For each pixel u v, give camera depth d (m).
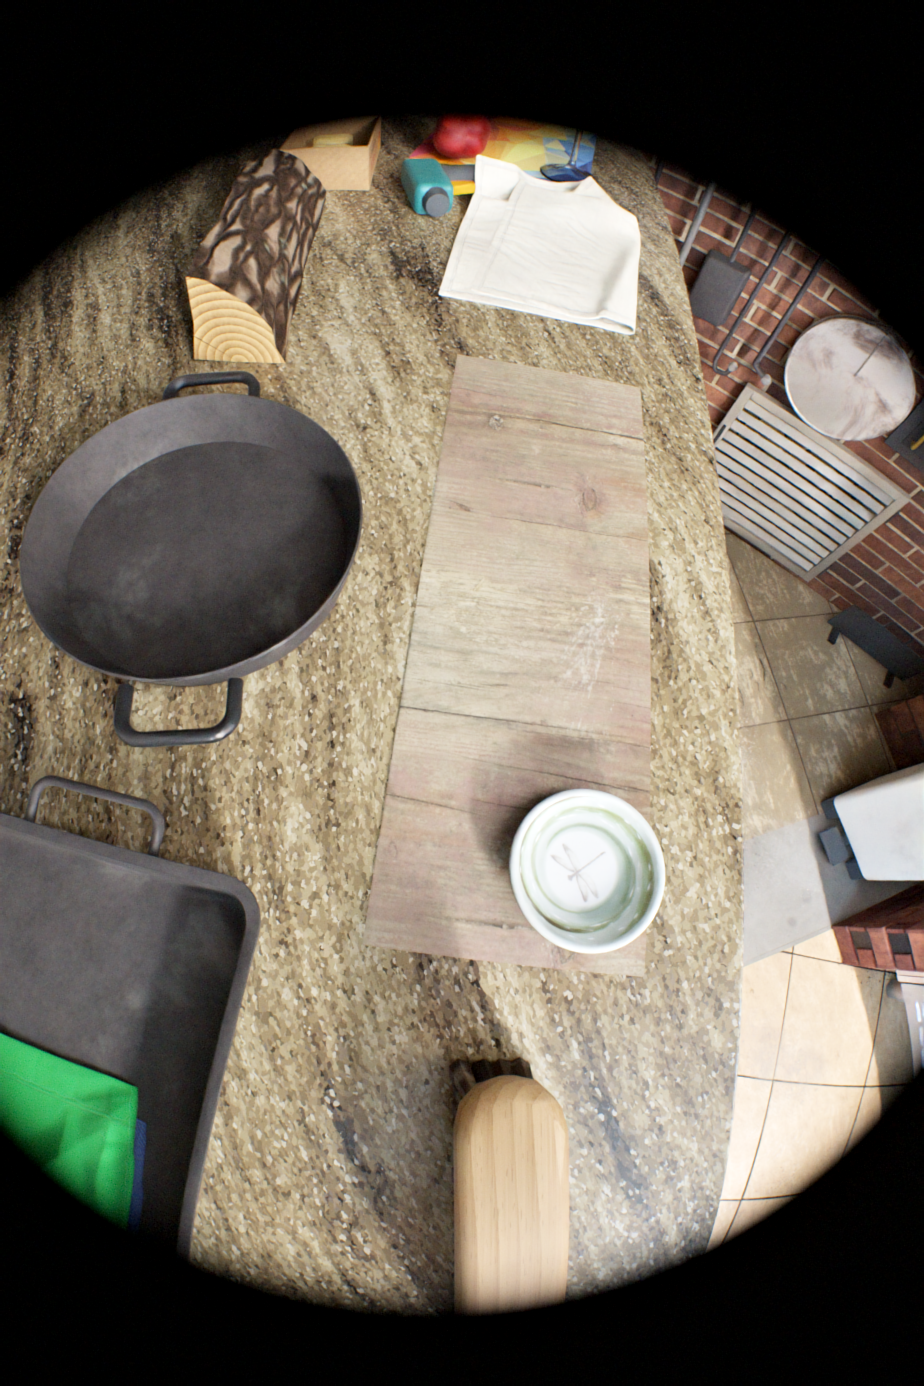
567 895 0.316
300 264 0.479
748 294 0.996
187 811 0.325
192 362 0.442
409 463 0.419
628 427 0.447
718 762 0.358
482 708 0.358
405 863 0.324
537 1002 0.305
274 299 0.430
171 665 0.348
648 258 0.544
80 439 0.409
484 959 0.310
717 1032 0.304
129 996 0.288
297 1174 0.267
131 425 0.373
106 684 0.346
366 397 0.438
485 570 0.391
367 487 0.409
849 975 1.166
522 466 0.424
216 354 0.436
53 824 0.316
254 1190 0.262
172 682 0.314
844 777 1.321
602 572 0.398
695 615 0.393
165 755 0.335
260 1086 0.281
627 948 0.316
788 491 1.296
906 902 1.129
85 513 0.378
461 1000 0.303
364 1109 0.281
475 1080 0.278
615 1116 0.287
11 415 0.415
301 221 0.479
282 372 0.443
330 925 0.311
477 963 0.310
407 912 0.315
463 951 0.310
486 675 0.365
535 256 0.516
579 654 0.375
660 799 0.348
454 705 0.357
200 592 0.366
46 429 0.411
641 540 0.410
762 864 1.236
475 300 0.489
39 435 0.409
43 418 0.415
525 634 0.377
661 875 0.308
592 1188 0.273
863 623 1.366
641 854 0.320
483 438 0.431
